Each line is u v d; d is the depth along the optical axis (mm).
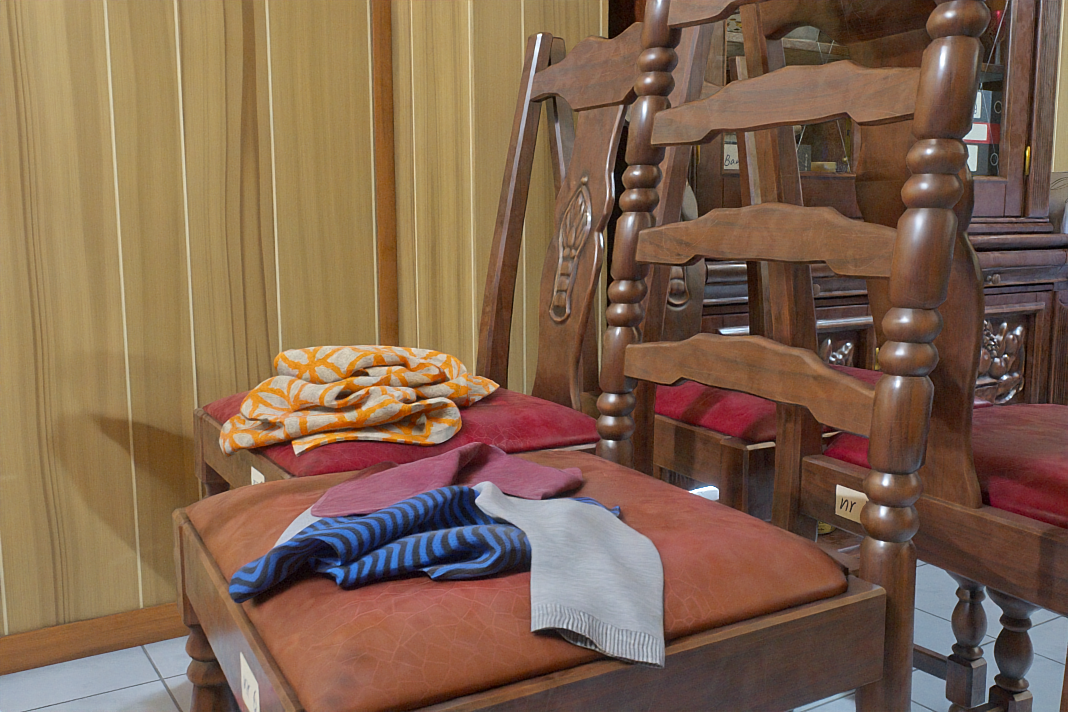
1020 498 854
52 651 1611
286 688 532
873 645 669
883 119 713
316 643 544
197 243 1667
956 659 1401
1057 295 2306
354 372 1151
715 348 875
